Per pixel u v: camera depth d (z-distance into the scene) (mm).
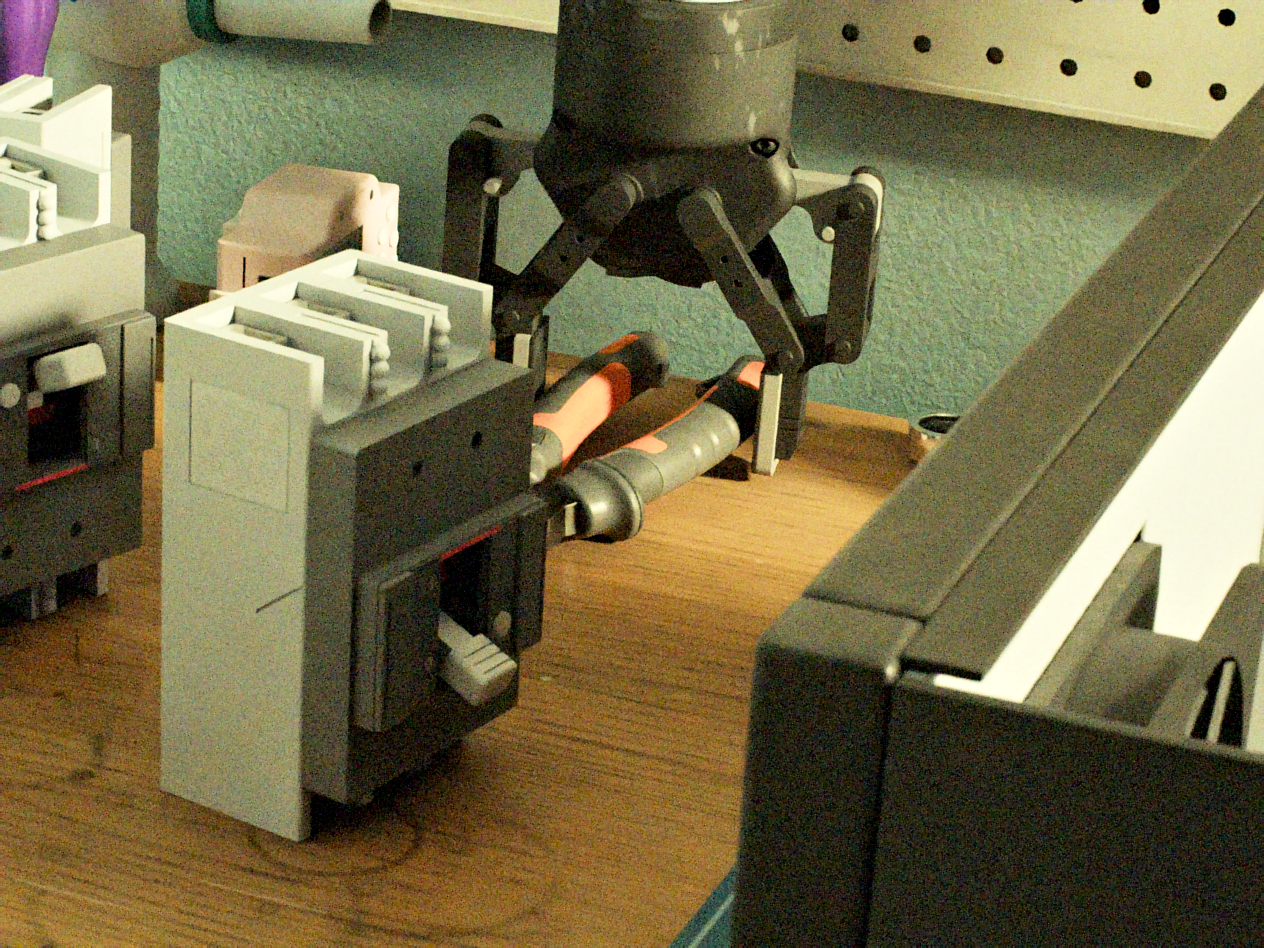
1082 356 602
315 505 790
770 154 1024
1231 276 653
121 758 863
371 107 1212
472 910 800
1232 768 455
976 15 1089
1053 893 472
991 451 553
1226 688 591
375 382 800
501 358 1074
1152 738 459
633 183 1034
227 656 821
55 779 849
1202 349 610
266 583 806
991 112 1124
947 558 508
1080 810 466
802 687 476
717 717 910
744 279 1034
